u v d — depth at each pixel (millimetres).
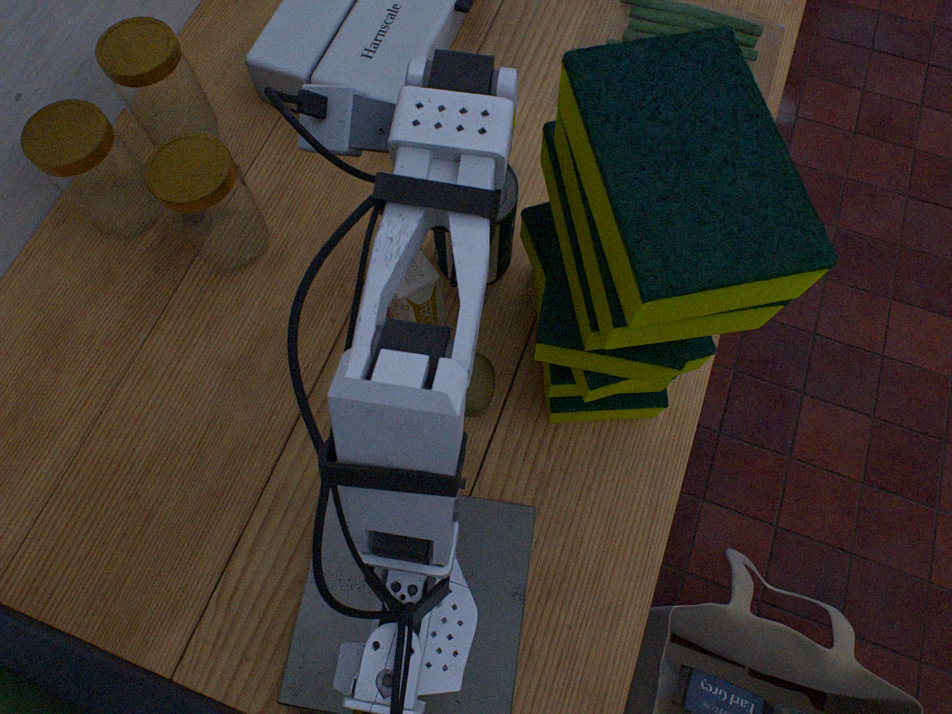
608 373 423
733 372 1480
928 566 1322
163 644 468
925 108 1752
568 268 401
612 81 325
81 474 513
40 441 523
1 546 493
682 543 1340
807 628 1280
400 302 460
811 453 1407
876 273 1568
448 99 300
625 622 472
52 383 541
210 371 544
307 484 509
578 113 327
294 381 290
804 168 1681
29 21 526
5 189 556
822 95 1770
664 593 1304
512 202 489
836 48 1831
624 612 474
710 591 1305
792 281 299
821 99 1765
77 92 593
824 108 1753
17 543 494
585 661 463
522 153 625
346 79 585
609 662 462
